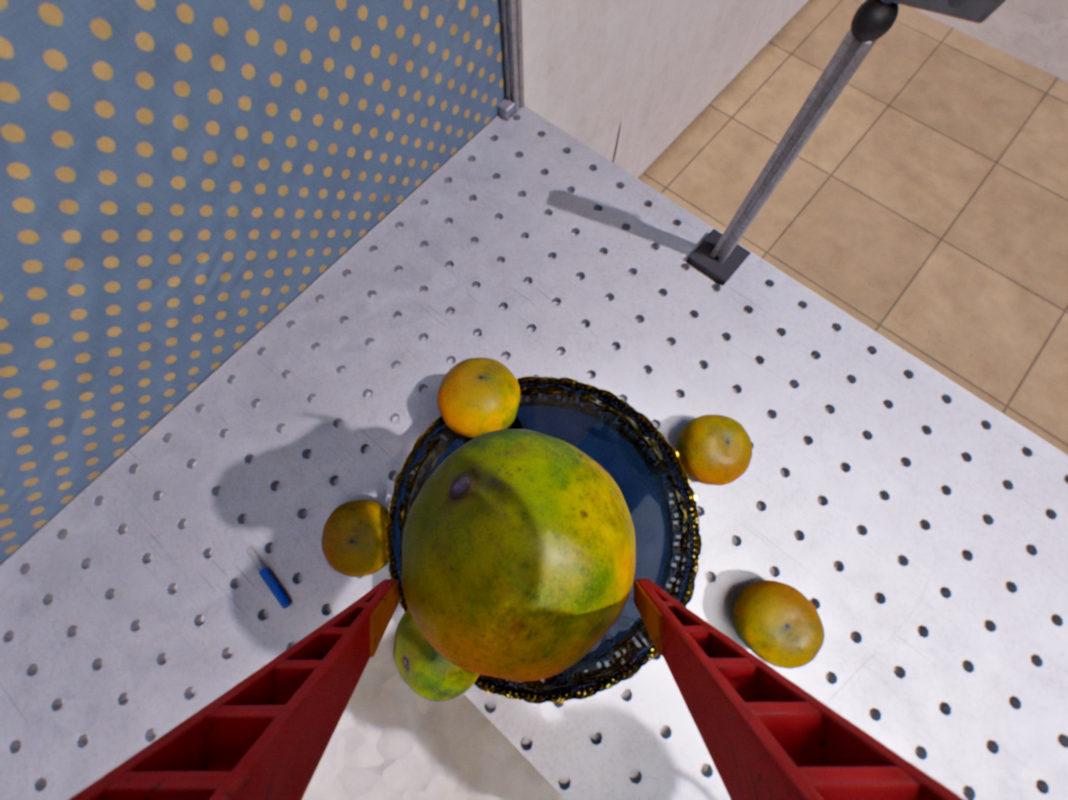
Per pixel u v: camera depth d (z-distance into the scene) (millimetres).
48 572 528
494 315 607
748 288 608
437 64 557
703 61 1368
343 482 548
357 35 459
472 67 603
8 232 349
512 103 688
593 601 124
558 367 583
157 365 523
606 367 582
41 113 322
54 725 483
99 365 470
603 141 1189
